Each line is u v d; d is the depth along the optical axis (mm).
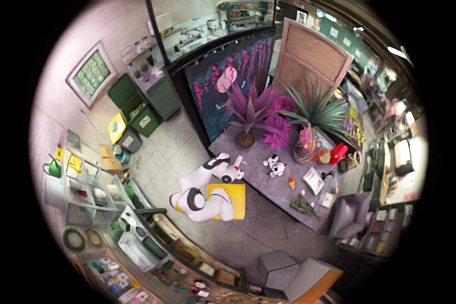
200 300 388
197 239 1513
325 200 1061
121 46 910
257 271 1214
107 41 584
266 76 1334
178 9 1071
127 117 1780
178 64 512
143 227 824
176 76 542
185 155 2009
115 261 264
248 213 1662
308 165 1243
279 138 1114
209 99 851
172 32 1458
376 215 545
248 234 1535
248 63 885
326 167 1216
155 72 1534
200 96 762
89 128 1182
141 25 882
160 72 1468
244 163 1287
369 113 2319
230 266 1297
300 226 1502
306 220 1016
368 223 664
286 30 708
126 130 1588
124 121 1709
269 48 923
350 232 728
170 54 1741
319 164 1237
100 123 1416
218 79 778
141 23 844
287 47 893
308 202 1093
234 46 640
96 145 1492
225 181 898
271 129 718
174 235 1339
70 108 558
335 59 592
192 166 1942
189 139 2107
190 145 2068
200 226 1600
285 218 1589
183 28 1557
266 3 1732
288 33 736
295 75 1117
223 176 892
